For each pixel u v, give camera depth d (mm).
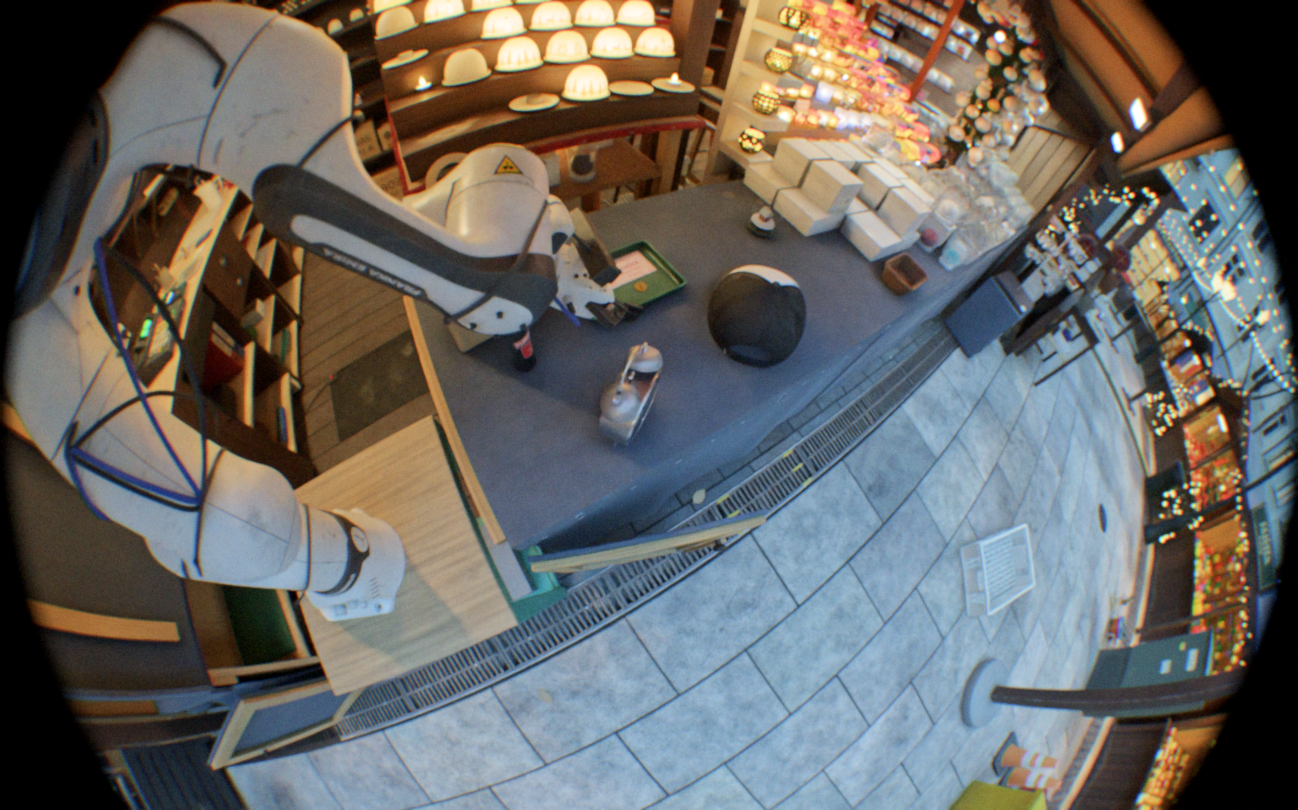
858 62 1097
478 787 896
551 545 813
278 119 82
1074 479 1872
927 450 1727
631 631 1256
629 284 714
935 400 1876
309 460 1229
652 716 1128
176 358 500
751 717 1151
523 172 259
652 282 723
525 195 259
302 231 138
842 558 1449
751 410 648
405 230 177
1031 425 1981
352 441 1378
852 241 895
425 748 928
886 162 905
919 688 1211
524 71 593
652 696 1161
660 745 1079
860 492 1581
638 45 681
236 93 50
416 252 189
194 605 471
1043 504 1712
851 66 1136
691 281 742
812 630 1314
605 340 659
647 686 1176
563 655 1189
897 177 863
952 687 1207
